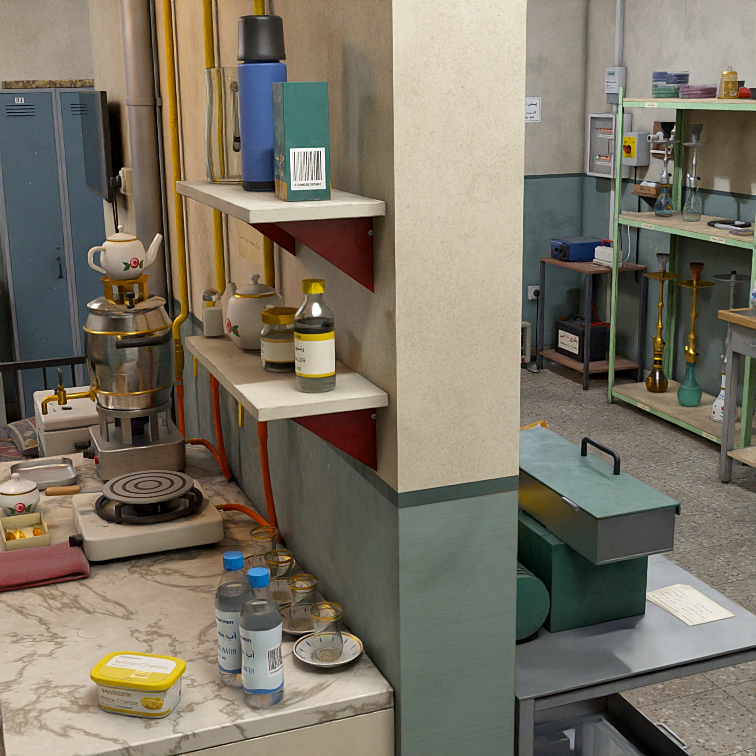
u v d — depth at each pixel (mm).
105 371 2649
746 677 3477
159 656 1751
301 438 2121
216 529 2297
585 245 6850
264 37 1699
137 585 2145
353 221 1629
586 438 2225
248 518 2467
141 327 2636
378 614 1805
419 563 1703
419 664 1745
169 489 2339
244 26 1701
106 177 3783
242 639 1695
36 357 5836
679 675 2003
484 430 1689
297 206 1538
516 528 1751
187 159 2841
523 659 2008
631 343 6946
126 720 1688
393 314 1602
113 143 3946
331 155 1785
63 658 1874
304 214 1542
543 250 7289
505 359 1674
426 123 1543
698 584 2293
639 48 6540
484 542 1736
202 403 2989
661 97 5863
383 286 1628
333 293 1848
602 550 1959
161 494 2311
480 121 1571
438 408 1652
